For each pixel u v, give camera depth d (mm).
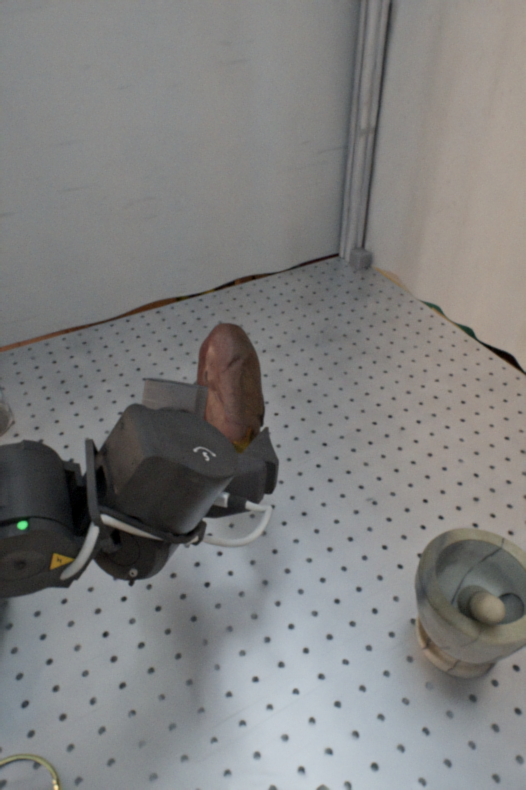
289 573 555
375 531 591
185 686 475
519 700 465
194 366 803
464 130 751
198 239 893
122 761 434
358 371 792
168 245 882
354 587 543
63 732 450
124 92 724
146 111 750
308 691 472
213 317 897
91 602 533
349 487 635
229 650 498
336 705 473
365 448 680
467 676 473
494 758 434
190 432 348
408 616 520
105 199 786
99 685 477
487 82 703
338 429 705
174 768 430
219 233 910
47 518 301
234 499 430
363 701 466
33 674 484
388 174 909
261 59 780
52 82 671
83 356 822
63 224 777
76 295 849
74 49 664
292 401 745
